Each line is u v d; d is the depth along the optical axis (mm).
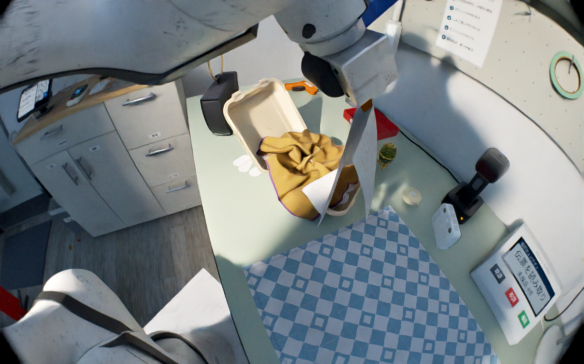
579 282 161
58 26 61
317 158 523
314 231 433
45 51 59
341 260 389
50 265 929
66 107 629
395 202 491
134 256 1127
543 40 199
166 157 1018
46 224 1137
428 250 401
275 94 554
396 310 319
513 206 411
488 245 397
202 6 78
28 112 512
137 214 1170
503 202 441
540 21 181
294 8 147
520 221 391
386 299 334
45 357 54
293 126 589
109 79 799
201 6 77
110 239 1179
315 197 441
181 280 1069
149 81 138
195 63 135
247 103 495
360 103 210
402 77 674
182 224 1323
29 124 564
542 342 166
